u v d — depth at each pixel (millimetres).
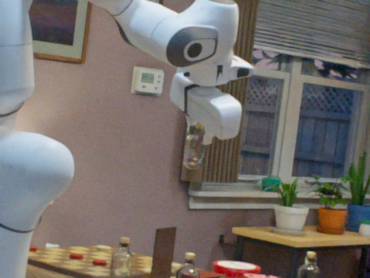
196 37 1762
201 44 1777
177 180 4053
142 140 3889
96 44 3667
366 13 4912
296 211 4101
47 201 1429
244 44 4086
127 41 1860
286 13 4466
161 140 3962
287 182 4707
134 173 3879
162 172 3987
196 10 1790
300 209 4106
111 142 3775
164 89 3941
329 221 4314
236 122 1872
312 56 4580
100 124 3726
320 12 4654
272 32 4427
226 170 4109
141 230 3942
